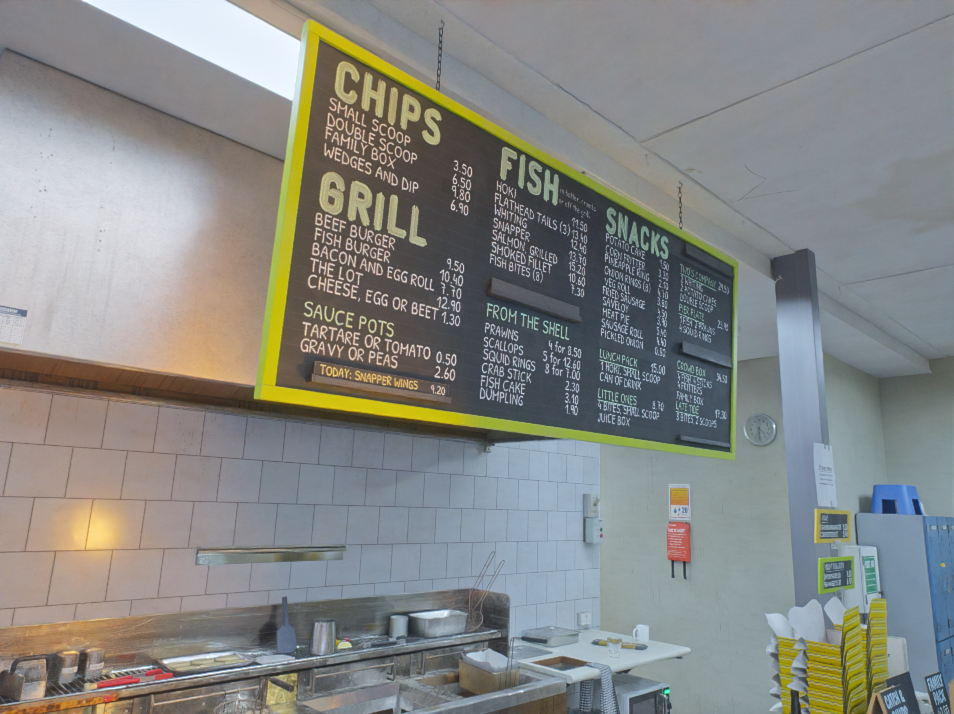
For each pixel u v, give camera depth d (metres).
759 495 5.238
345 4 1.806
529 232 2.038
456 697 3.072
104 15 1.780
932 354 5.598
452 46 2.026
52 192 1.954
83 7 1.754
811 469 3.281
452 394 1.781
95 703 2.355
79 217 1.995
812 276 3.478
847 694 2.406
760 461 5.278
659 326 2.519
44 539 2.601
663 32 1.951
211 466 3.083
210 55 1.801
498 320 1.920
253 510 3.194
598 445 5.166
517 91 2.234
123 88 2.100
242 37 1.726
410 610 3.725
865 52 1.998
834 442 5.070
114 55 1.942
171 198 2.193
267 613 3.157
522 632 4.332
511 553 4.357
